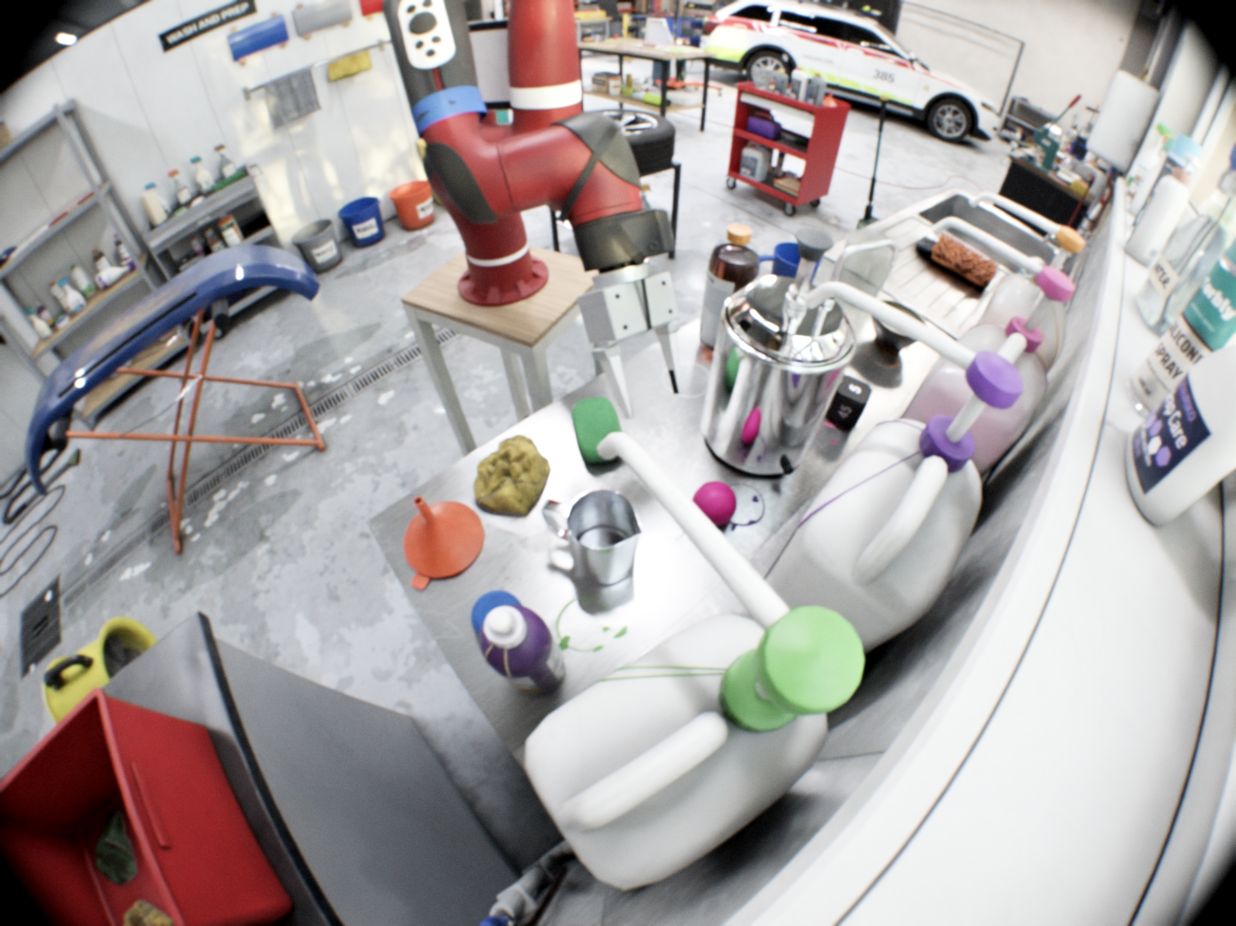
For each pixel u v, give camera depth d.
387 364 2.183
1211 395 0.161
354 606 1.498
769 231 2.898
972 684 0.179
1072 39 3.900
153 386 2.212
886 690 0.361
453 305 0.983
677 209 2.399
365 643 1.425
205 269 1.274
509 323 0.940
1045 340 0.514
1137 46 2.988
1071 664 0.176
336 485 1.783
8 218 1.120
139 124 1.481
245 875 0.331
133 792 0.272
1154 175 0.573
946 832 0.142
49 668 0.878
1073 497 0.235
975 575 0.378
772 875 0.220
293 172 2.408
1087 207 1.746
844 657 0.181
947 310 0.997
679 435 0.760
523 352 0.940
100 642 0.944
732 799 0.239
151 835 0.254
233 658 0.600
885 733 0.281
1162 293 0.332
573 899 0.538
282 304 2.571
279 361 2.244
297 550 1.613
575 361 2.155
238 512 1.704
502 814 1.146
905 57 4.342
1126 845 0.114
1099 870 0.112
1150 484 0.213
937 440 0.349
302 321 2.441
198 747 0.427
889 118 5.412
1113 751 0.145
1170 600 0.186
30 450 0.938
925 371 0.856
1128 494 0.234
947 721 0.170
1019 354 0.417
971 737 0.165
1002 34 4.662
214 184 2.005
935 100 4.681
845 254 0.501
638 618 0.594
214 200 1.862
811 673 0.178
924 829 0.145
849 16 4.310
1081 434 0.265
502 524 0.672
